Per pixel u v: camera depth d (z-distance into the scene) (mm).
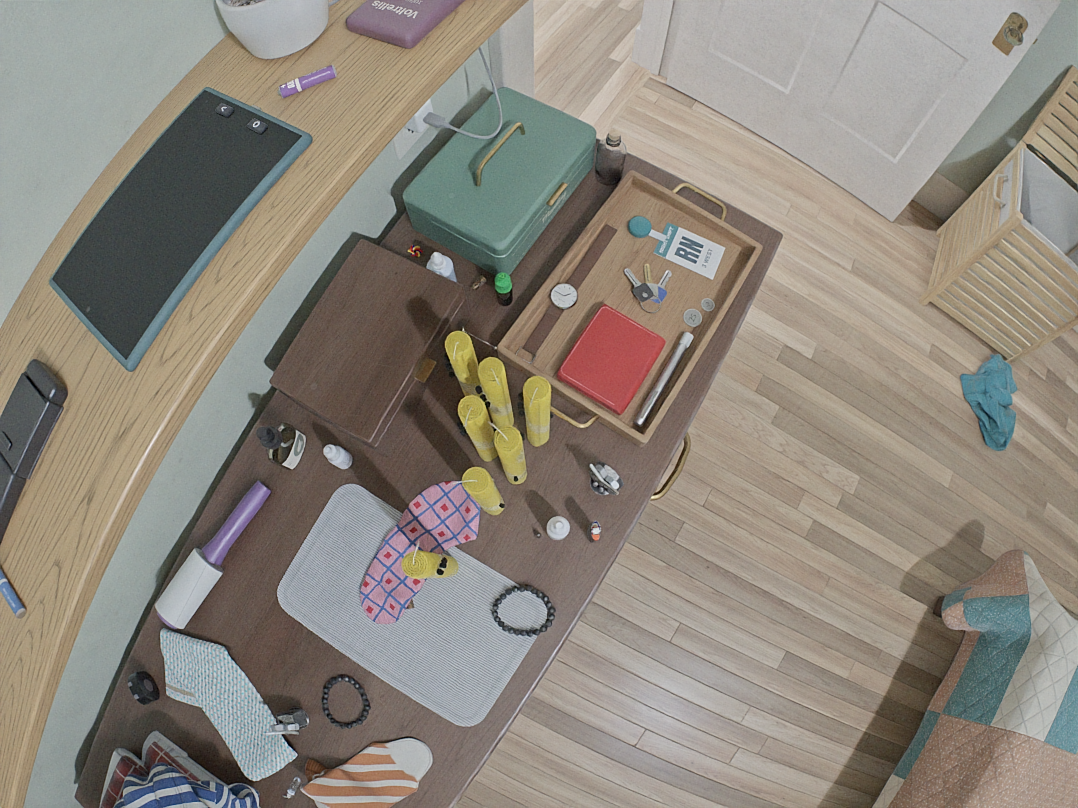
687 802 1356
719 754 1397
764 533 1575
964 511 1579
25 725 258
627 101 1980
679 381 763
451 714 671
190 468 718
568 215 864
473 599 713
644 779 1381
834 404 1677
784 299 1770
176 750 630
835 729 1404
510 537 738
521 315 787
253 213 366
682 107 1977
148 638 683
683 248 841
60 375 333
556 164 789
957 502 1588
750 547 1564
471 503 732
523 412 645
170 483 686
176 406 331
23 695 265
